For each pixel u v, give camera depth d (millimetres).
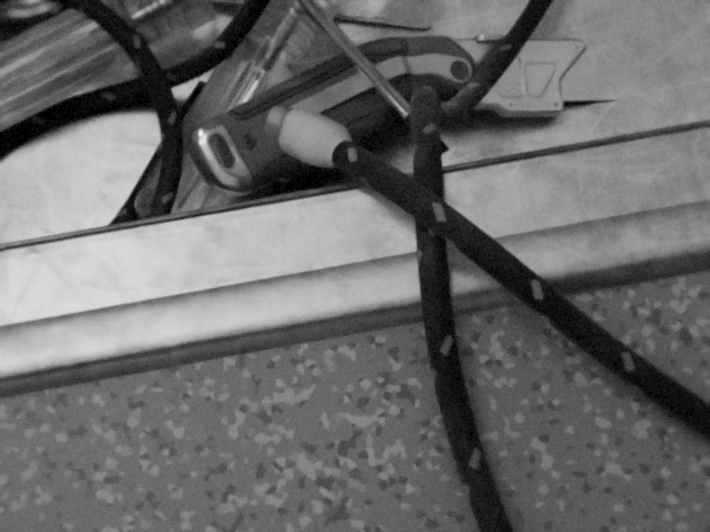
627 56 585
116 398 383
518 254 388
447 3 588
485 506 370
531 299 370
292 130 403
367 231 391
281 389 384
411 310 385
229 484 378
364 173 384
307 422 382
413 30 586
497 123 578
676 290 391
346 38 509
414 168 389
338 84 534
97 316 384
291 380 384
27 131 568
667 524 377
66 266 388
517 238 390
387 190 380
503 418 383
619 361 374
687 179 395
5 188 570
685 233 390
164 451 380
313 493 378
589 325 373
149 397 383
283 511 377
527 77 568
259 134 527
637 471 380
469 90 529
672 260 389
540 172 395
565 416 383
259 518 376
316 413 382
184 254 389
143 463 379
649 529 377
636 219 392
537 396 384
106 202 569
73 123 576
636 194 394
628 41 586
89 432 381
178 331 383
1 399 382
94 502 377
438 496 378
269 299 385
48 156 573
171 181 535
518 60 568
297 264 388
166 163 536
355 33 585
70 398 383
